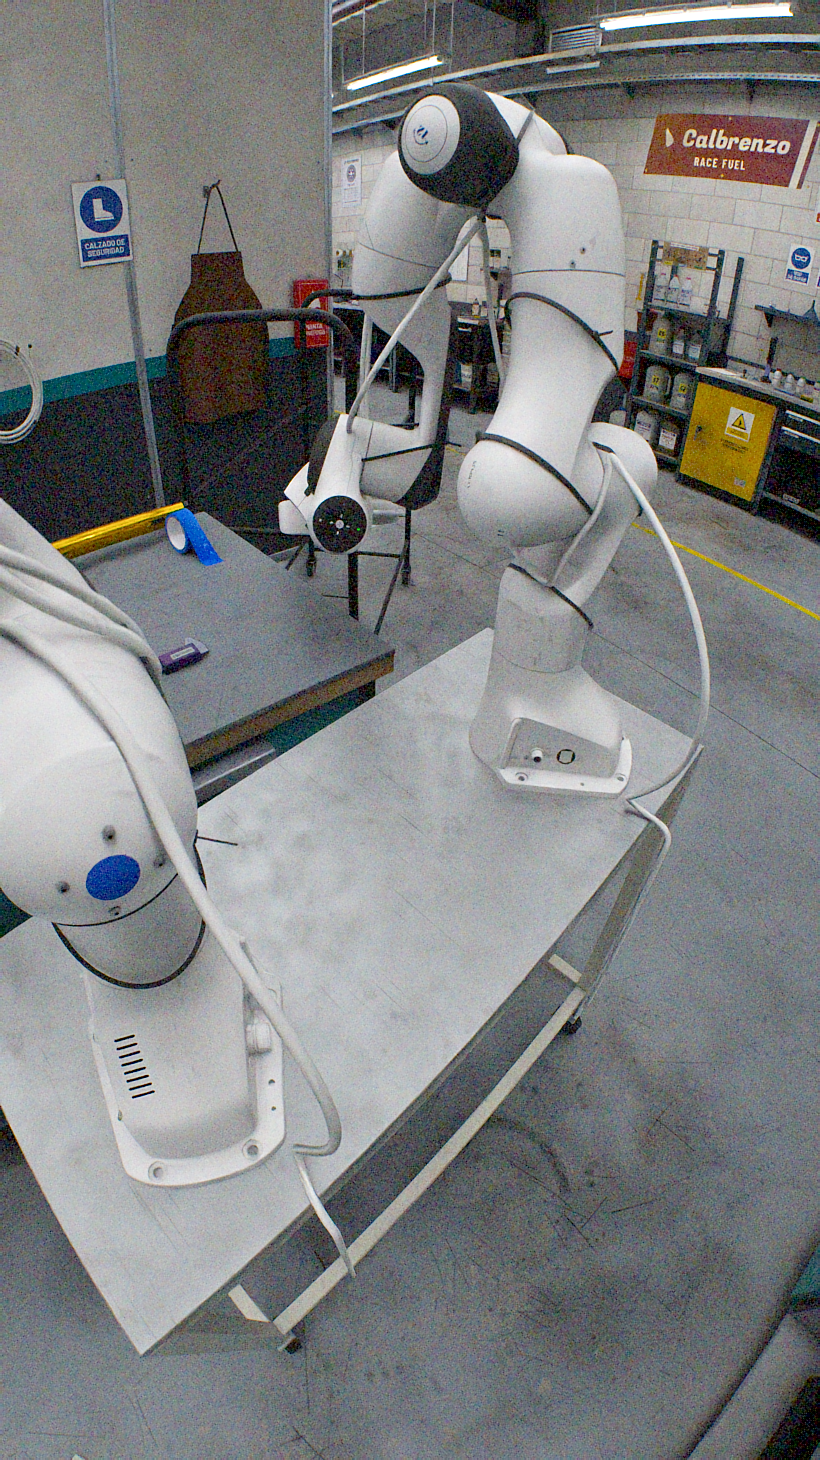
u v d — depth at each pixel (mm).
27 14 1162
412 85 4520
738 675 2476
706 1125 1170
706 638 2691
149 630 962
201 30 1497
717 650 2618
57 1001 520
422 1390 820
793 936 1526
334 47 5437
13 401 1902
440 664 938
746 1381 721
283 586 1071
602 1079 1267
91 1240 373
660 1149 1140
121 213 1757
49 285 1757
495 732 750
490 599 2852
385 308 596
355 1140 450
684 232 3926
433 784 751
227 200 1962
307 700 866
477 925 606
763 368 3982
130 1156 419
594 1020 1376
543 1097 1242
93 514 2350
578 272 443
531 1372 838
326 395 2756
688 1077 1257
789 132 2917
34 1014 508
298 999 542
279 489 2881
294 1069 493
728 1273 935
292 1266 979
